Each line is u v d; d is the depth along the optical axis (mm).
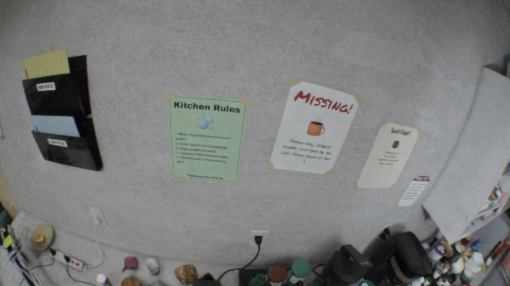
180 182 648
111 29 379
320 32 448
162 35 416
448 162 733
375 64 496
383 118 588
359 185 729
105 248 816
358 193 754
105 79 446
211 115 540
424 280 769
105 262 748
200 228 777
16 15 202
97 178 613
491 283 951
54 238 697
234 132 572
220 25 423
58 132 441
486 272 749
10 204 669
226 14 411
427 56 478
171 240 816
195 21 411
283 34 447
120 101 486
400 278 673
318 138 605
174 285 780
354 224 866
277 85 515
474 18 369
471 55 460
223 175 645
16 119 418
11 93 356
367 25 437
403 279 659
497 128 436
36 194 635
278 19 427
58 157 507
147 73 460
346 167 676
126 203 684
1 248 352
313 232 855
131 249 860
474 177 559
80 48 381
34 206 683
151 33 408
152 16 386
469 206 561
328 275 672
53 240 683
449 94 553
